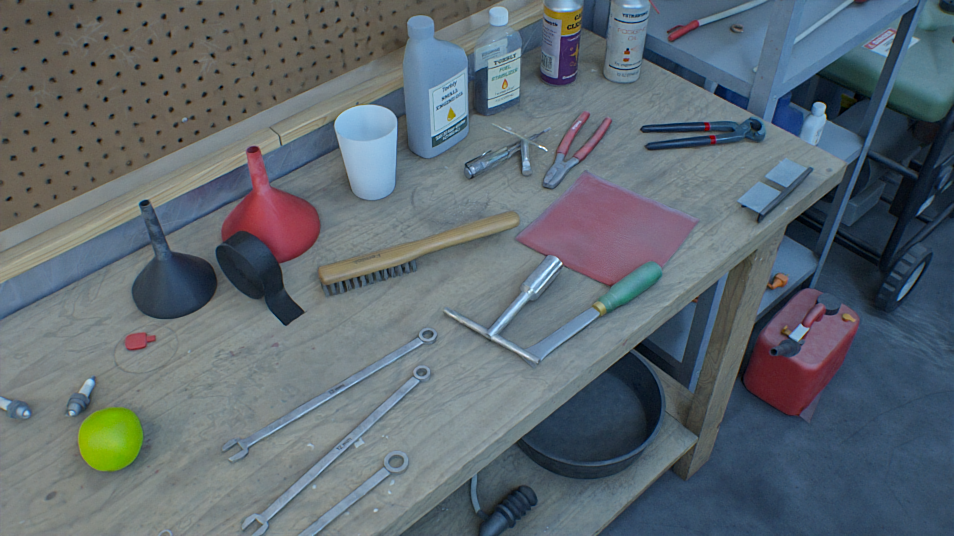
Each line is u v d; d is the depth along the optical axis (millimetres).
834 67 2079
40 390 1062
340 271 1152
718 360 1663
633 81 1534
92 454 943
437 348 1106
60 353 1103
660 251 1225
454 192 1323
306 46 1262
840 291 2380
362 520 937
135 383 1069
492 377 1073
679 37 1601
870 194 2338
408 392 1054
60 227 1160
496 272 1202
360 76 1399
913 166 2039
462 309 1153
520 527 1692
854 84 2064
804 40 1591
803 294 2112
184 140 1204
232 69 1196
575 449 1813
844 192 2127
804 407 2069
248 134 1305
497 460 1799
